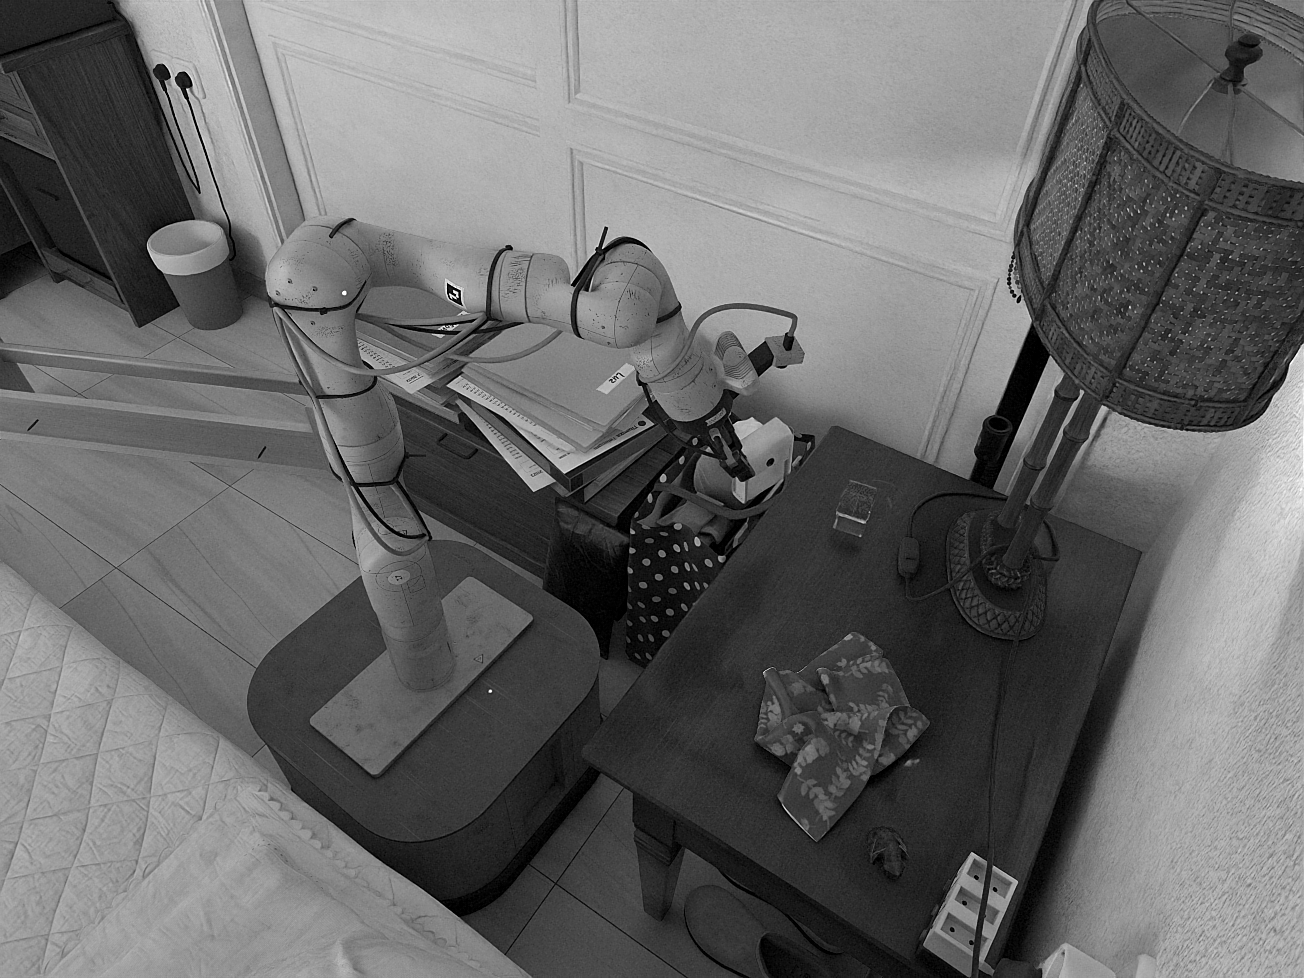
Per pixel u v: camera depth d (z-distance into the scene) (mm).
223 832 974
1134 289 703
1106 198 722
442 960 688
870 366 1596
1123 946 667
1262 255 629
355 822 1269
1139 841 753
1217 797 622
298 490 2092
